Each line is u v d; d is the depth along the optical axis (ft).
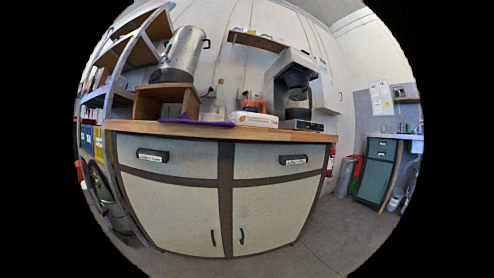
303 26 3.250
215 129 0.869
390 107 1.799
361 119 3.876
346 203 2.601
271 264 0.995
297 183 1.283
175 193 0.885
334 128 3.594
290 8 3.107
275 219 1.228
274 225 1.234
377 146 1.992
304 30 3.182
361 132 3.886
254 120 1.208
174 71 1.183
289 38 2.953
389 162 1.300
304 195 1.344
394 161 1.057
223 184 1.026
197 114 2.005
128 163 0.705
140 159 0.769
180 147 0.908
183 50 1.206
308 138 1.133
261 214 1.160
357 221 1.355
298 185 1.291
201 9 1.962
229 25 2.344
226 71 2.429
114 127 0.542
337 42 4.169
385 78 1.676
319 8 2.614
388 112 1.983
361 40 2.118
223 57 2.385
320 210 2.742
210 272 0.656
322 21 3.868
